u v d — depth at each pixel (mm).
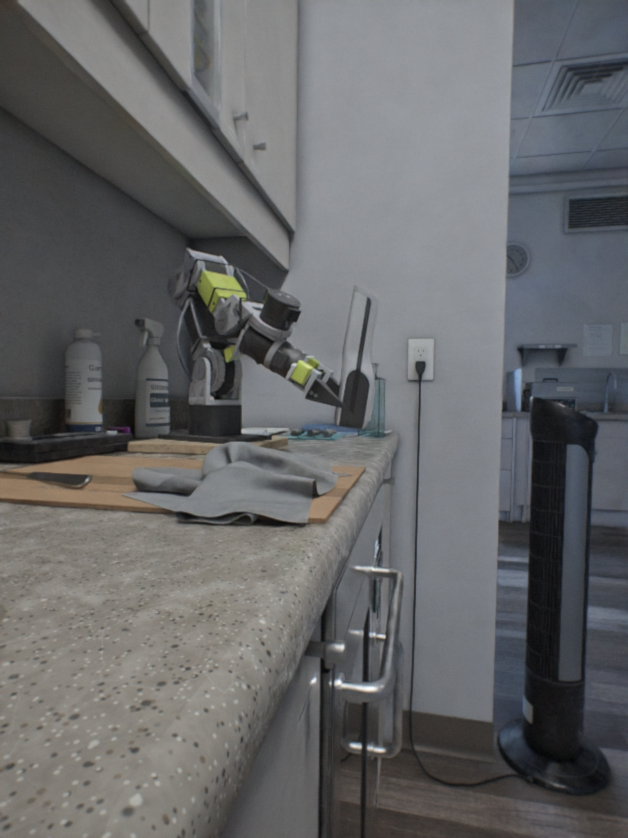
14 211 861
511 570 2924
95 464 660
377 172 1385
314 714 384
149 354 1152
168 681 167
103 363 1112
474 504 1366
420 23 1345
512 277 4546
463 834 1142
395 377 1398
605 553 3274
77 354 920
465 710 1395
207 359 901
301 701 338
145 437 1138
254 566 282
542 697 1342
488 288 1335
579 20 2654
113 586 250
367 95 1382
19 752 133
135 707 153
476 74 1320
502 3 1299
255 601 234
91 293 1066
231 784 151
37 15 493
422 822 1173
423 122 1353
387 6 1361
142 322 1120
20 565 279
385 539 1222
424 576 1404
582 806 1225
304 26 1412
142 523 375
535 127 3697
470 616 1381
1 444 699
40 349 926
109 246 1124
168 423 1192
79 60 554
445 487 1381
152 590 246
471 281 1344
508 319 4568
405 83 1359
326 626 415
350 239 1409
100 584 253
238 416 934
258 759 246
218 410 889
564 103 3393
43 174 924
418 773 1327
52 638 196
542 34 2758
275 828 280
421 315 1376
